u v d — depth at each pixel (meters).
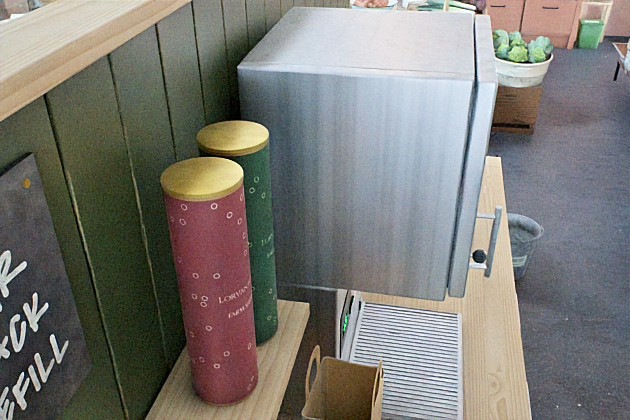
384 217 1.086
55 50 0.562
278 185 1.093
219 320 0.781
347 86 0.973
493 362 1.540
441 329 1.634
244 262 0.767
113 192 0.707
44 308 0.584
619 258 3.443
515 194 4.047
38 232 0.563
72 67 0.586
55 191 0.599
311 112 1.007
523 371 1.515
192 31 0.885
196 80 0.916
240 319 0.799
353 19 1.227
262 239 0.868
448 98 0.952
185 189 0.691
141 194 0.776
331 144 1.031
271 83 0.995
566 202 3.956
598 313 3.057
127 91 0.717
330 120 1.008
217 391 0.847
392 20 1.218
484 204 2.184
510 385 1.477
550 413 2.540
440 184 1.031
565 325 2.984
